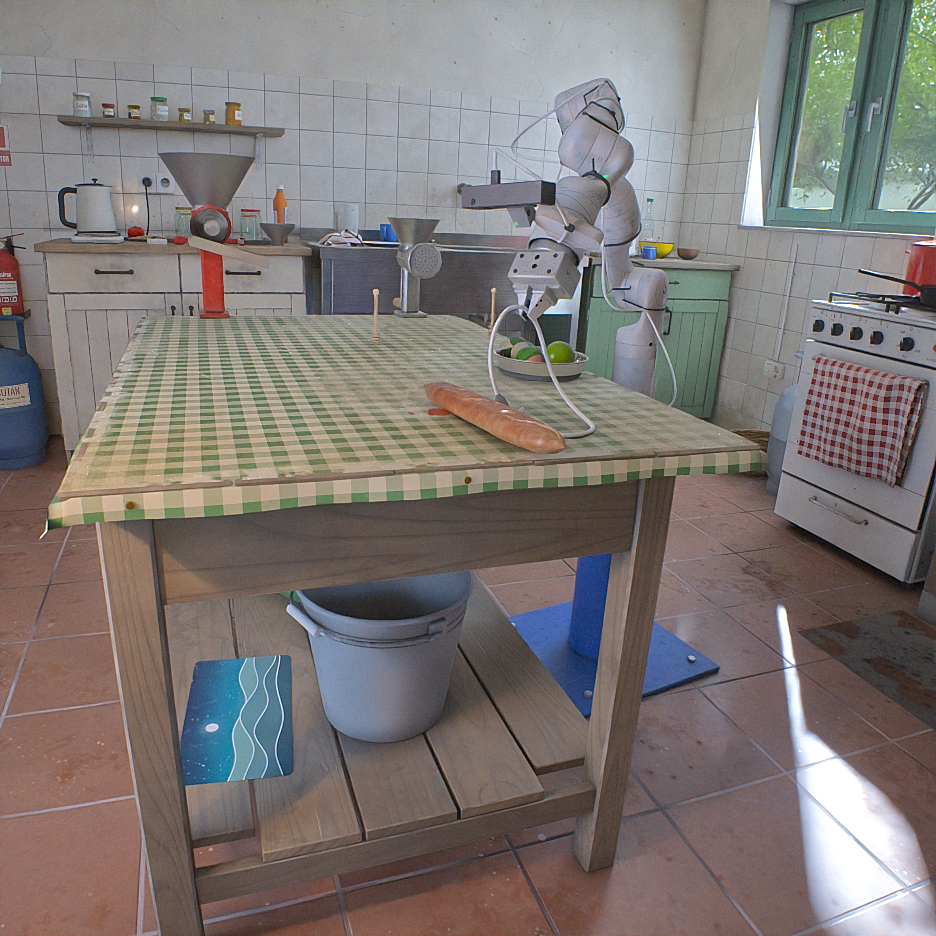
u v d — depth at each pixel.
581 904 1.122
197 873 0.935
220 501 0.695
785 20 3.305
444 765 1.132
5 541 2.225
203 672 1.325
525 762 1.147
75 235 2.900
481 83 3.423
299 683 1.312
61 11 2.777
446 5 3.257
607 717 1.081
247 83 3.093
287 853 0.966
